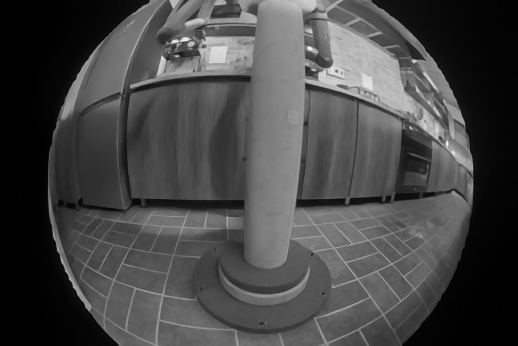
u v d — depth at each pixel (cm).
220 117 103.5
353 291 58.1
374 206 144.7
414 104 183.2
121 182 97.8
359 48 148.2
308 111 110.2
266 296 49.1
